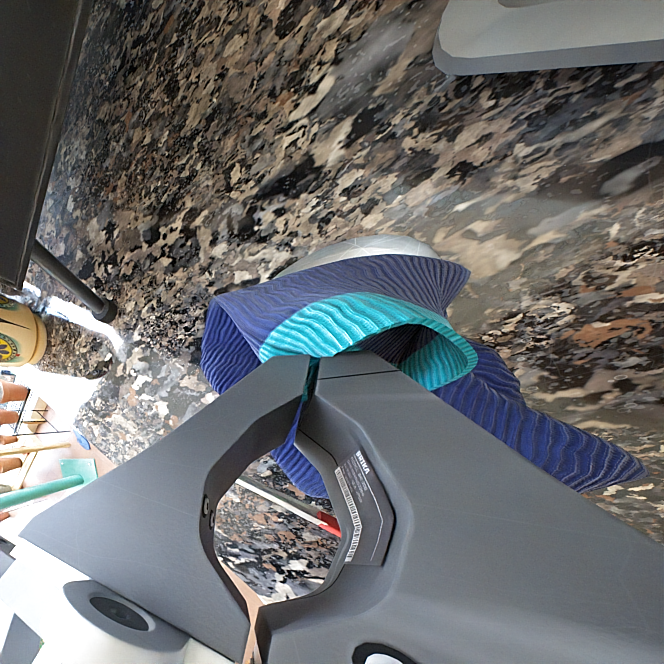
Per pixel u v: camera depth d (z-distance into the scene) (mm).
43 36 70
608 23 50
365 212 90
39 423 1883
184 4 111
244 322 68
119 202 152
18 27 67
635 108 59
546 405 75
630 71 59
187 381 149
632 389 67
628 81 59
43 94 78
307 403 54
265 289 72
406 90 79
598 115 62
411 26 76
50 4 67
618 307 65
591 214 65
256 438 54
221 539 157
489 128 72
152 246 145
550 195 68
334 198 94
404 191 83
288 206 103
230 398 54
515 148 70
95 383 201
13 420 1338
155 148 132
